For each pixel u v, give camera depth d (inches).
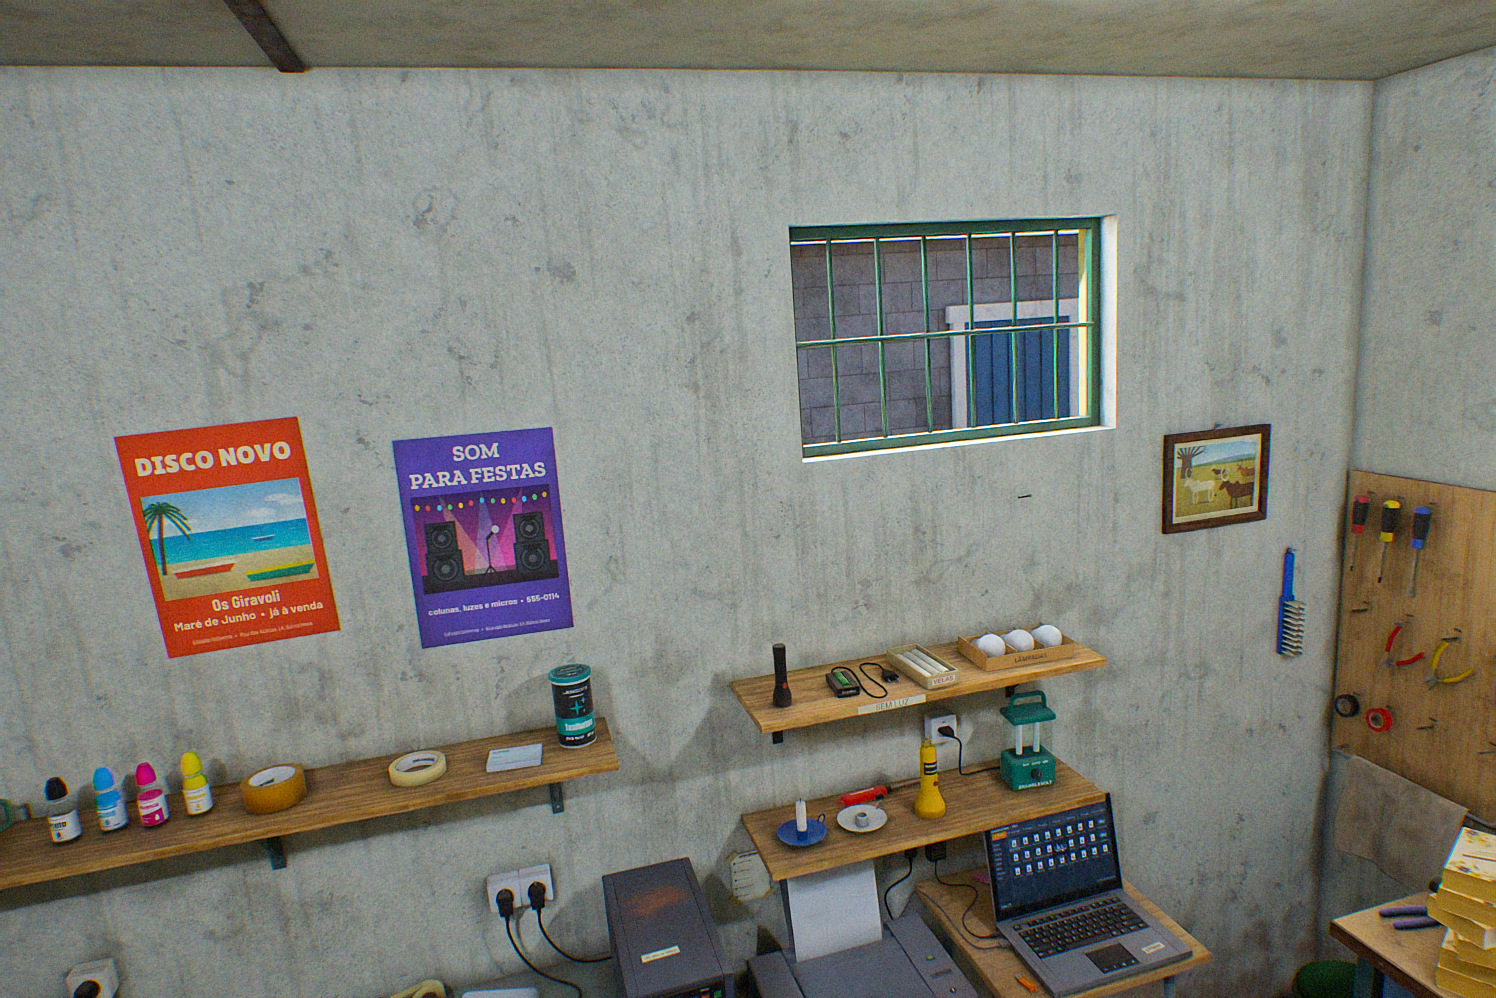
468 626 73.22
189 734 68.78
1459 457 85.22
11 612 63.98
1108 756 94.46
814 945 82.69
